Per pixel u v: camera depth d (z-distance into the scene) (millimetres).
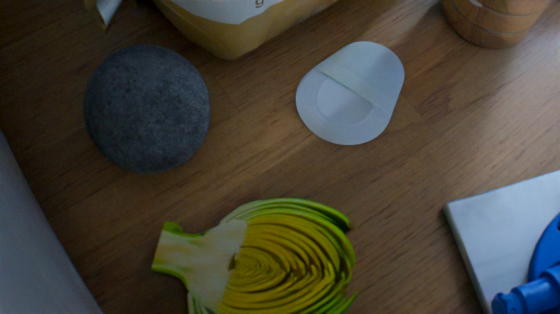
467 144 410
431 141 406
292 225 312
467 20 446
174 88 323
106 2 346
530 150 415
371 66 430
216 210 353
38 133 355
